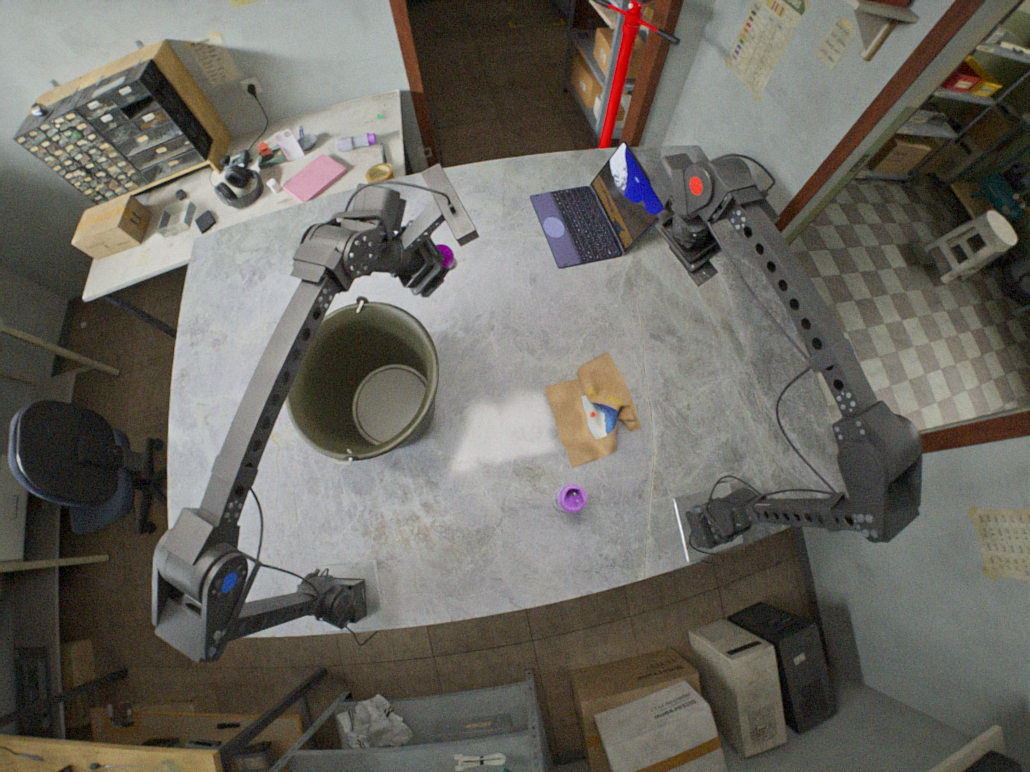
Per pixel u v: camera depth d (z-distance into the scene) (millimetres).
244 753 1085
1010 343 1970
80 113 897
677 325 998
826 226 2216
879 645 1100
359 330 805
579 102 2339
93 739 1080
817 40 924
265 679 1427
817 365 385
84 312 2037
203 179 1376
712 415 925
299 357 403
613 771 939
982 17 513
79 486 1002
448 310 1009
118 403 1833
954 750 701
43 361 1774
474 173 1158
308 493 868
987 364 1914
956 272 2000
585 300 1018
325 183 1300
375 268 477
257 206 1306
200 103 1214
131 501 1282
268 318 1009
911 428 320
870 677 1131
